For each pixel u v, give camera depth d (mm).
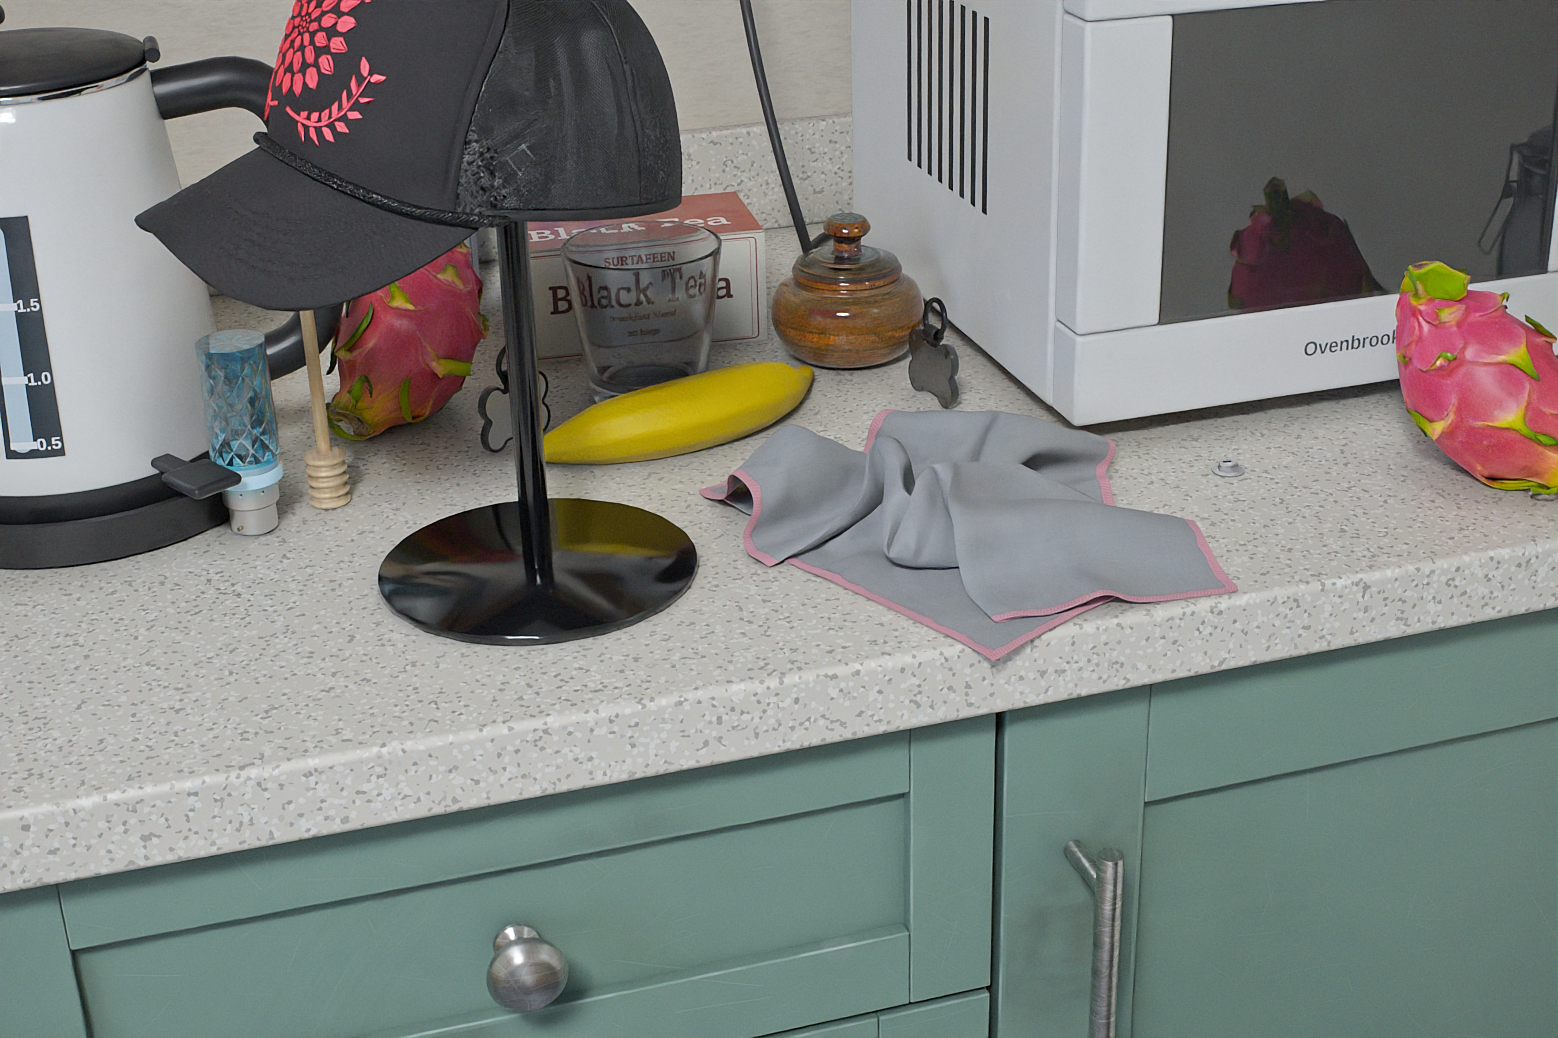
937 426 1051
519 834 901
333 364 1132
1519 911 1111
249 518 1016
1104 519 967
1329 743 1015
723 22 1394
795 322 1182
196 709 873
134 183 978
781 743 897
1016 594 940
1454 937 1103
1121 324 1064
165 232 822
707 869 946
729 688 880
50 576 988
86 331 974
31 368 970
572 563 977
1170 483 1051
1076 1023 1036
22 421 977
